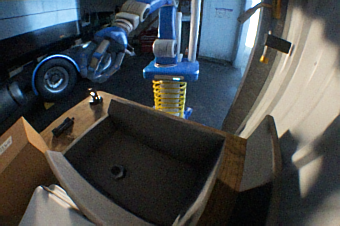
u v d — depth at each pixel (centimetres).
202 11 309.5
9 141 8.0
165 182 17.9
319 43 7.2
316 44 8.2
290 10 12.2
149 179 18.2
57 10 75.8
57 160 9.7
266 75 32.7
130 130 22.7
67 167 11.0
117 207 10.8
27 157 9.2
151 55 498.3
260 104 39.6
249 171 16.8
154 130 17.7
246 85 39.4
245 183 15.6
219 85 240.7
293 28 14.5
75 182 8.8
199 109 169.4
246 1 187.9
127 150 22.8
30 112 151.5
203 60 434.4
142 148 23.5
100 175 17.6
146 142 23.0
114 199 13.7
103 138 23.3
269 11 16.8
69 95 204.6
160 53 53.6
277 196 7.5
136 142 24.6
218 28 345.1
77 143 16.9
